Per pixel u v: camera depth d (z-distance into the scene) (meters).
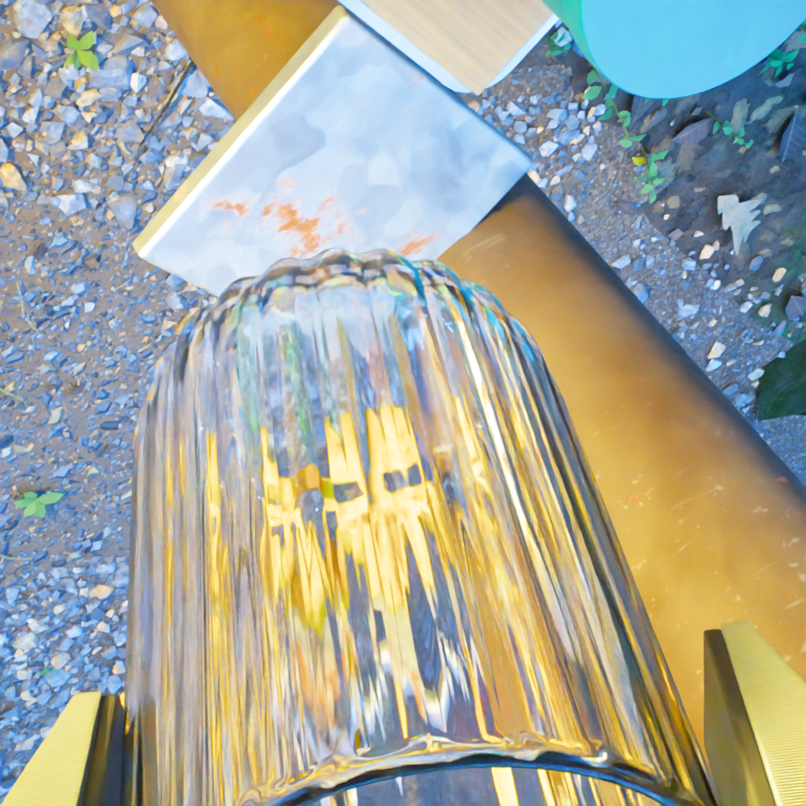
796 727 0.151
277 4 0.876
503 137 0.706
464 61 0.622
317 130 0.648
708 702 0.168
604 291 0.712
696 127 1.889
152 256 0.652
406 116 0.666
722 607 0.596
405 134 0.674
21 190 1.477
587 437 0.657
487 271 0.721
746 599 0.593
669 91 0.515
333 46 0.621
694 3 0.492
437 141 0.686
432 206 0.713
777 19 0.516
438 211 0.718
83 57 1.394
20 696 2.039
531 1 0.617
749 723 0.154
